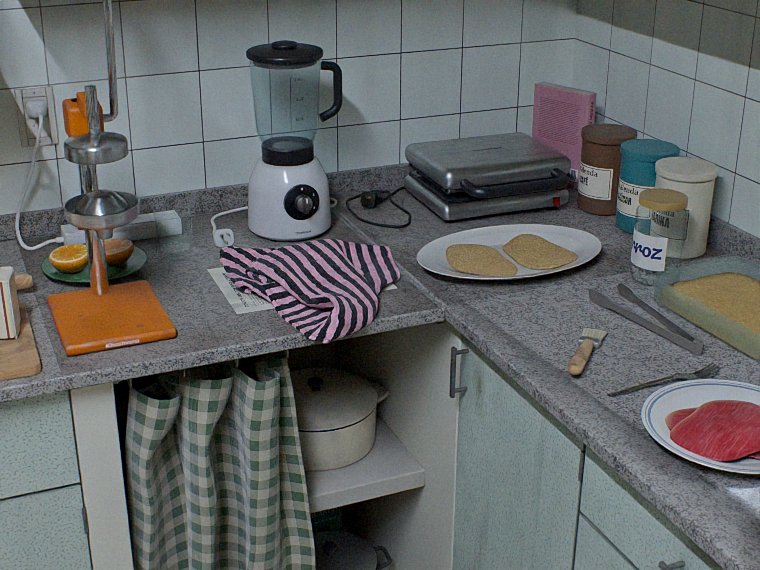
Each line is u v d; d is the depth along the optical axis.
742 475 1.431
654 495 1.402
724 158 2.141
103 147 1.653
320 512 2.547
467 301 1.929
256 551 1.978
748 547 1.291
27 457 1.734
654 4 2.266
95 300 1.879
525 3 2.474
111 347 1.749
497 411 1.862
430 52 2.426
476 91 2.508
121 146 1.674
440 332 2.030
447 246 2.111
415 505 2.283
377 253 2.061
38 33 2.084
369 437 2.233
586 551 1.655
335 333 1.793
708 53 2.136
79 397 1.731
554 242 2.155
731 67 2.081
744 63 2.046
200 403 1.837
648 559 1.501
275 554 2.009
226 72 2.260
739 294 1.911
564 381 1.665
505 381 1.818
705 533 1.318
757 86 2.024
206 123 2.283
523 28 2.495
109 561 1.867
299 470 1.997
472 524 2.030
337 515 2.574
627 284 2.000
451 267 2.043
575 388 1.645
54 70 2.121
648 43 2.306
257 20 2.244
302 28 2.289
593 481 1.606
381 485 2.169
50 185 2.202
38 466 1.747
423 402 2.157
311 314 1.863
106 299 1.883
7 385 1.645
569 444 1.654
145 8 2.146
